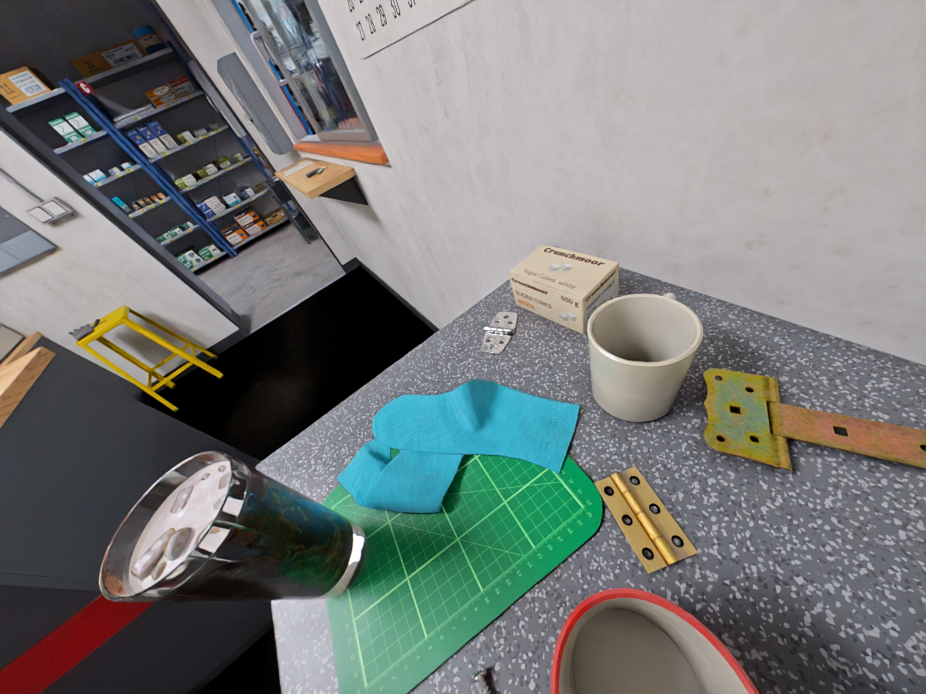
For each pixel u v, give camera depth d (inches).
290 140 70.59
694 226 12.26
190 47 67.72
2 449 25.04
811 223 9.48
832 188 8.69
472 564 9.42
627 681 6.92
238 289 133.72
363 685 8.33
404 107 23.83
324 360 79.33
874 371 9.66
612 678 7.01
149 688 32.56
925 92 6.73
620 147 12.66
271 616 38.64
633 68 10.65
